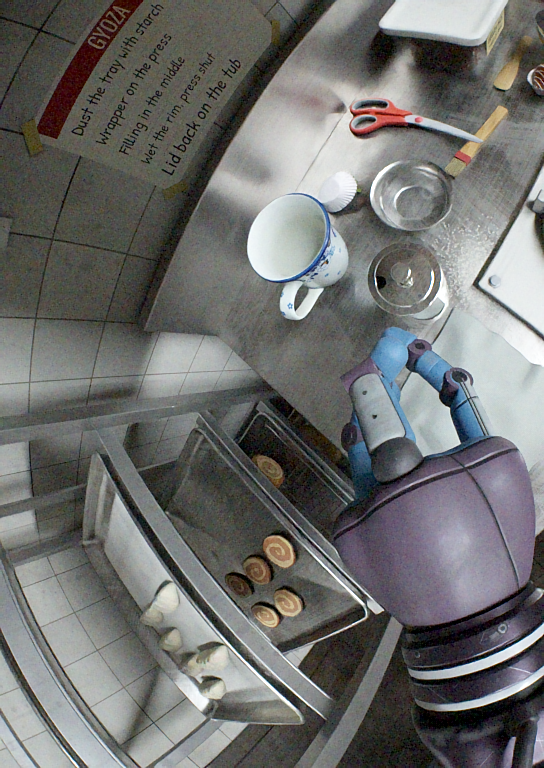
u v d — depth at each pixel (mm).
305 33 199
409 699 535
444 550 69
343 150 345
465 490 74
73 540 477
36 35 78
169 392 563
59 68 119
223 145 284
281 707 223
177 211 328
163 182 286
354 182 316
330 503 583
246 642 225
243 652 226
